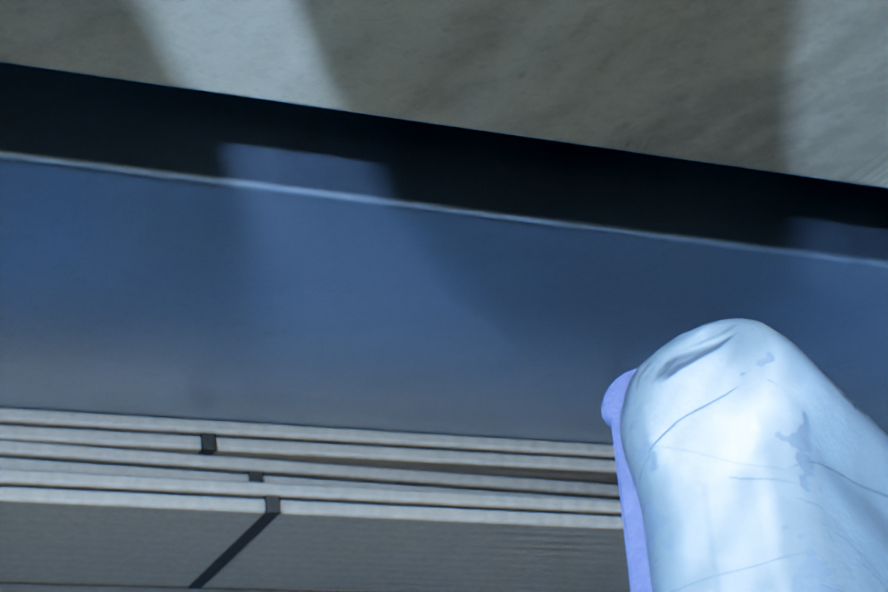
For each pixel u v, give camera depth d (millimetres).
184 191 449
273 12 388
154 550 586
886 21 415
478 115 432
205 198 453
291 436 579
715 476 113
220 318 511
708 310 539
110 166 437
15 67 437
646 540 115
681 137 451
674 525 113
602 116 438
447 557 621
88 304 495
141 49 395
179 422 566
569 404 590
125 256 474
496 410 588
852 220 526
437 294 512
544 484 618
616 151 502
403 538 600
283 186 454
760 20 410
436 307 519
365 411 578
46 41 389
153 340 519
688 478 114
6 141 428
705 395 117
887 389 607
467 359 552
